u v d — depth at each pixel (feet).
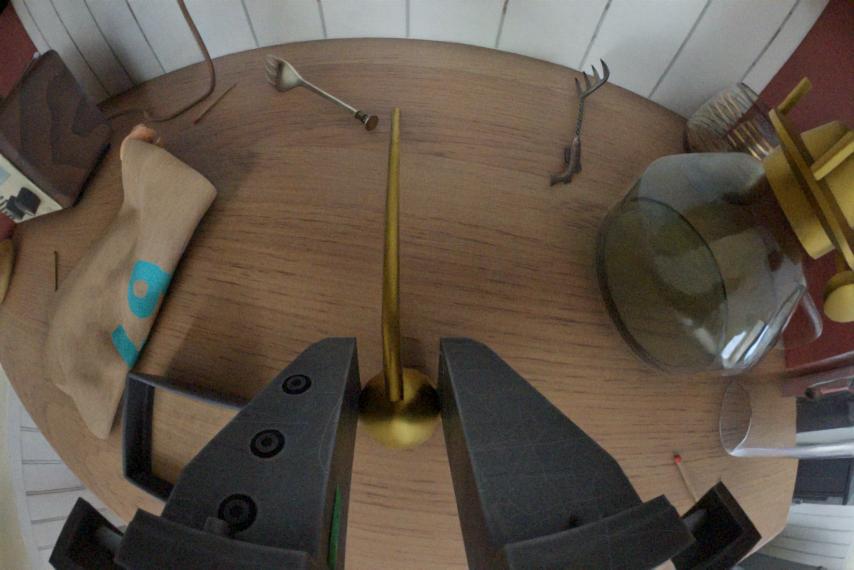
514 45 0.677
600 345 0.428
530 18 0.578
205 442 0.306
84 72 0.458
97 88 0.591
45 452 0.606
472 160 0.530
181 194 0.382
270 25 0.618
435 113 0.572
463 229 0.478
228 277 0.428
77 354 0.290
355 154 0.521
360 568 0.300
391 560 0.309
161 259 0.371
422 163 0.520
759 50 0.319
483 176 0.518
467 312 0.433
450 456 0.254
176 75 0.673
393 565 0.306
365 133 0.542
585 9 0.502
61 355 0.277
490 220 0.487
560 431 0.205
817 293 0.344
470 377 0.266
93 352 0.306
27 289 0.356
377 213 0.479
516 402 0.237
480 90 0.614
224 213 0.467
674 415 0.392
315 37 0.688
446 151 0.534
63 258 0.408
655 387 0.408
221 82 0.625
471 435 0.202
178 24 0.500
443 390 0.303
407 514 0.335
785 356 0.438
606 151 0.577
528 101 0.613
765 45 0.288
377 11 0.609
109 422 0.292
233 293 0.420
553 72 0.683
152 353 0.372
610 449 0.374
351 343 0.304
